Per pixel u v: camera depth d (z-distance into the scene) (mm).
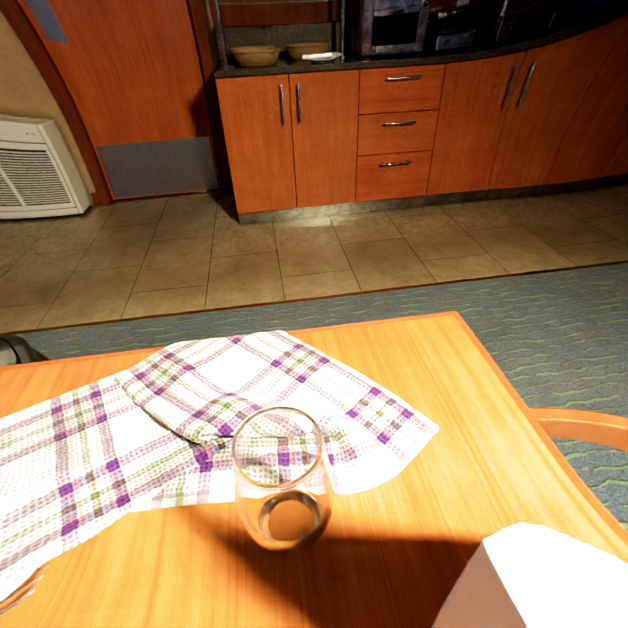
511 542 167
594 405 1343
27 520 354
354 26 2269
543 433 409
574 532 334
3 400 477
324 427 393
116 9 2413
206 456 390
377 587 306
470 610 163
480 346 518
